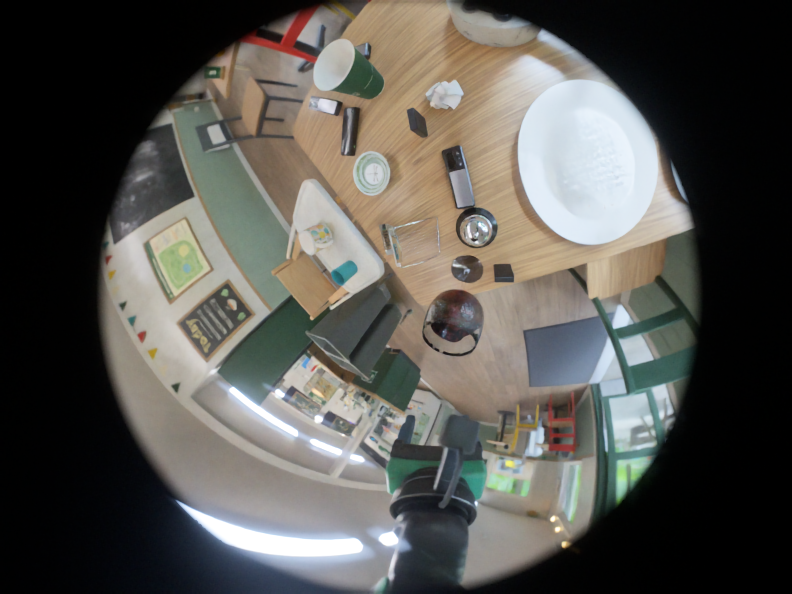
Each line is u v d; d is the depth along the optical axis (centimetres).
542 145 11.5
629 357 54.3
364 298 127.3
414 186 26.6
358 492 124.3
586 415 89.9
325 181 111.2
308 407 317.5
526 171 15.0
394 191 29.0
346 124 20.2
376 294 135.8
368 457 298.6
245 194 131.9
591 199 11.5
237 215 125.0
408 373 242.6
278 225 167.7
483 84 9.2
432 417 313.3
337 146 25.7
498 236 25.3
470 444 5.3
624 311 49.2
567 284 73.3
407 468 7.4
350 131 21.2
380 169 26.0
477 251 29.4
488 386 206.5
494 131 14.1
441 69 9.3
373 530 56.7
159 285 50.0
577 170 10.5
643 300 27.0
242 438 78.5
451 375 233.6
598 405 73.7
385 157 24.5
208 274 97.2
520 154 13.7
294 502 54.0
